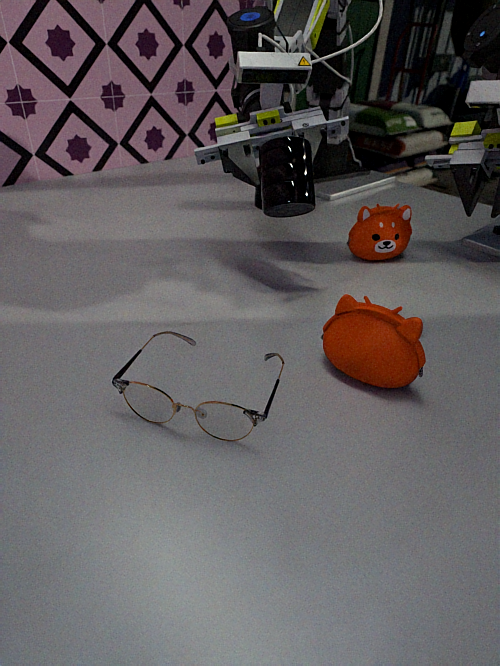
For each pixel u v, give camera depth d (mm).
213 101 1189
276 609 271
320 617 268
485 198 3739
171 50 1050
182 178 1031
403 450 378
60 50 895
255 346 495
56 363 457
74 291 581
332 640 258
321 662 249
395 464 365
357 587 283
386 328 409
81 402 412
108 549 298
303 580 285
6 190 912
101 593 274
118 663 245
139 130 1083
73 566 287
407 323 397
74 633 256
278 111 564
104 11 918
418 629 264
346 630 262
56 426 386
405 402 428
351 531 315
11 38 832
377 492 342
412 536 313
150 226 778
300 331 523
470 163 580
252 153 547
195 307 559
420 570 294
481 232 778
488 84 516
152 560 293
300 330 524
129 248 698
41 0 837
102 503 326
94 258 664
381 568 294
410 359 410
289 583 284
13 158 922
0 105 866
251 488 341
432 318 558
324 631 262
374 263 686
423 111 3230
